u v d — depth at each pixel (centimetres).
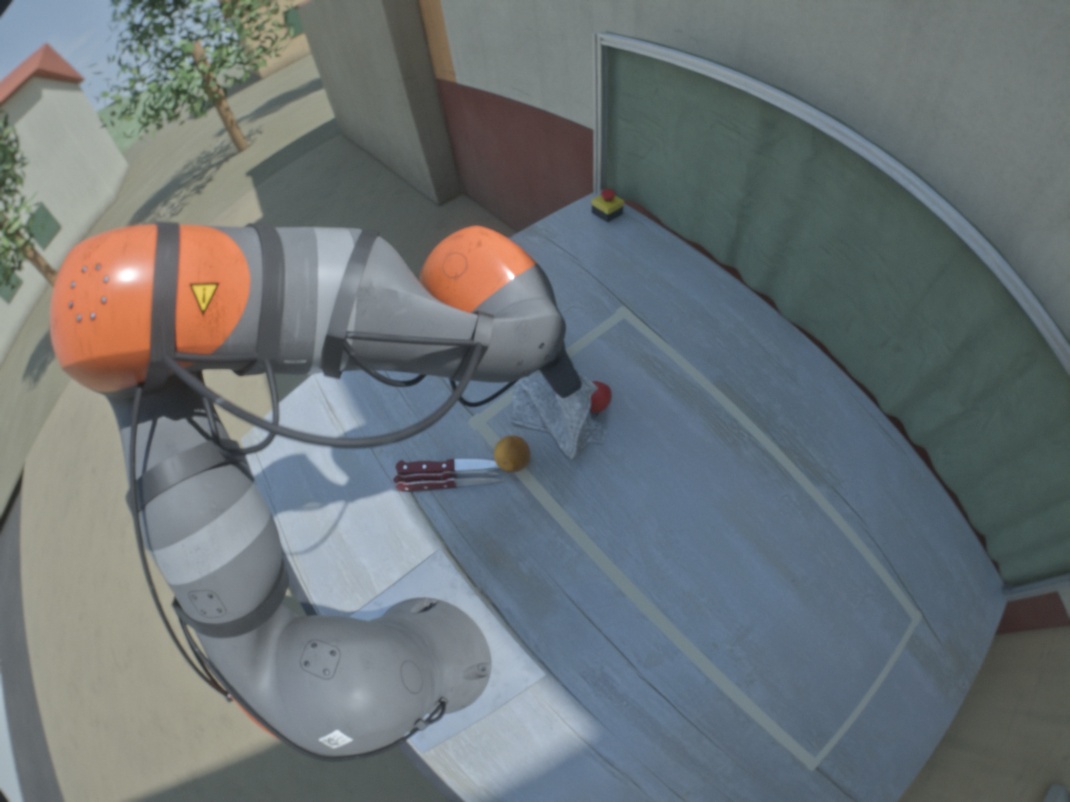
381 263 31.3
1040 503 38.1
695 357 90.8
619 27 82.6
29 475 186.3
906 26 26.4
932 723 40.5
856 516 70.4
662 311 97.1
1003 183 30.1
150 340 16.5
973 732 40.3
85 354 13.0
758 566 69.1
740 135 70.5
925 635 53.3
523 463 77.6
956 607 53.7
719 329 93.9
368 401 91.5
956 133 33.9
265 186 319.5
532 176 180.7
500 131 172.6
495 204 232.4
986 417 51.4
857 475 74.4
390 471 83.5
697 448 81.3
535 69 122.5
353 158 311.0
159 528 19.4
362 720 26.8
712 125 74.5
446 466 81.2
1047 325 26.8
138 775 74.1
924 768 47.0
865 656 55.6
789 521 72.3
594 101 90.2
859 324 75.6
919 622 55.4
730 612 65.8
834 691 53.6
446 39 142.3
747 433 81.7
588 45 96.4
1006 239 35.9
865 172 51.5
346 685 28.0
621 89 84.4
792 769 46.6
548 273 104.8
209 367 23.0
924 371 63.2
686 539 73.3
